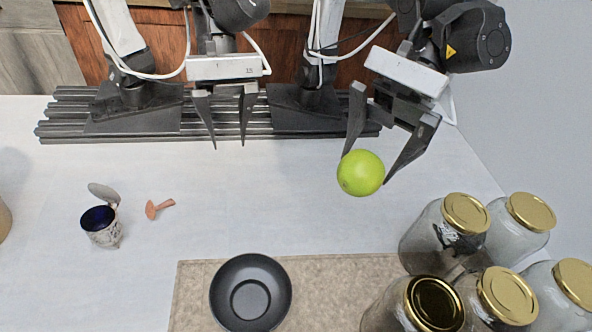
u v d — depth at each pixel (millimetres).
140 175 683
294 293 559
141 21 1161
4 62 1328
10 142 692
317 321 534
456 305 405
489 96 835
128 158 708
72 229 583
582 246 629
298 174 747
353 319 544
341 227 667
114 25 587
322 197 712
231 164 738
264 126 780
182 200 656
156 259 569
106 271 543
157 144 747
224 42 442
